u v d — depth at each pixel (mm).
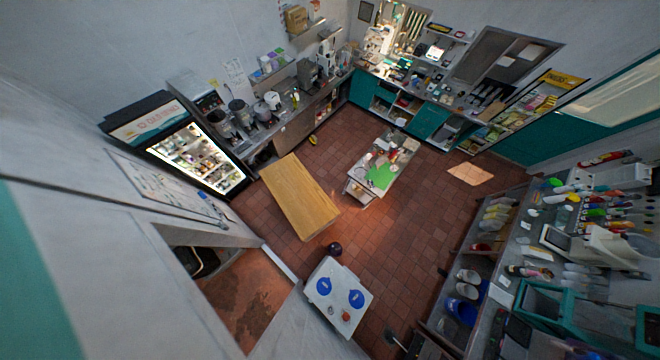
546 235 1914
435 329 2116
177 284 703
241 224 2510
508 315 1565
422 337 2026
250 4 1981
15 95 1010
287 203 2134
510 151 3372
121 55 1508
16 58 1220
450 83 3125
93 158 1028
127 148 1574
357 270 2587
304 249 2719
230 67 2204
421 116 3243
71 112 1349
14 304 375
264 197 3121
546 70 2363
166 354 489
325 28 3023
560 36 2141
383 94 3442
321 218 2048
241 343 2226
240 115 2253
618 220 1910
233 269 2597
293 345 996
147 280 625
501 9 2256
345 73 3306
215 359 580
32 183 610
